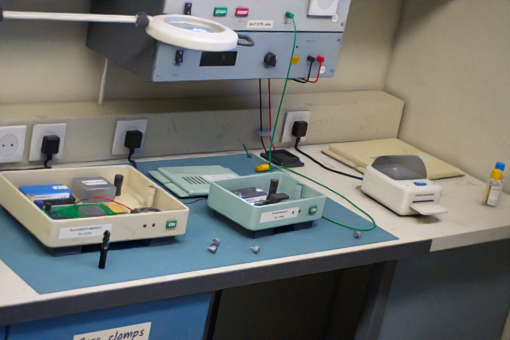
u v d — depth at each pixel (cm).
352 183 295.5
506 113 311.4
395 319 282.8
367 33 332.0
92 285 214.0
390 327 282.8
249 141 303.7
